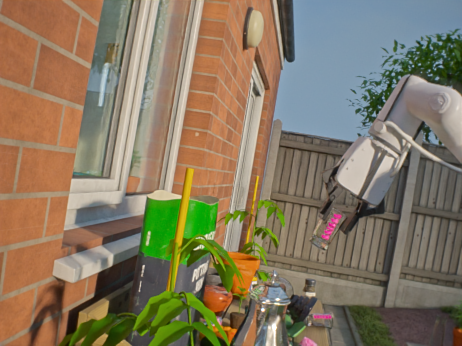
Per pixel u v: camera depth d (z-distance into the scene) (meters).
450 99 0.839
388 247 5.634
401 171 5.627
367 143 0.931
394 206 5.642
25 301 0.799
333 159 5.751
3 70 0.641
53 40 0.755
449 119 0.839
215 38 2.089
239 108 2.911
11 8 0.632
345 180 0.939
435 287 5.517
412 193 5.542
